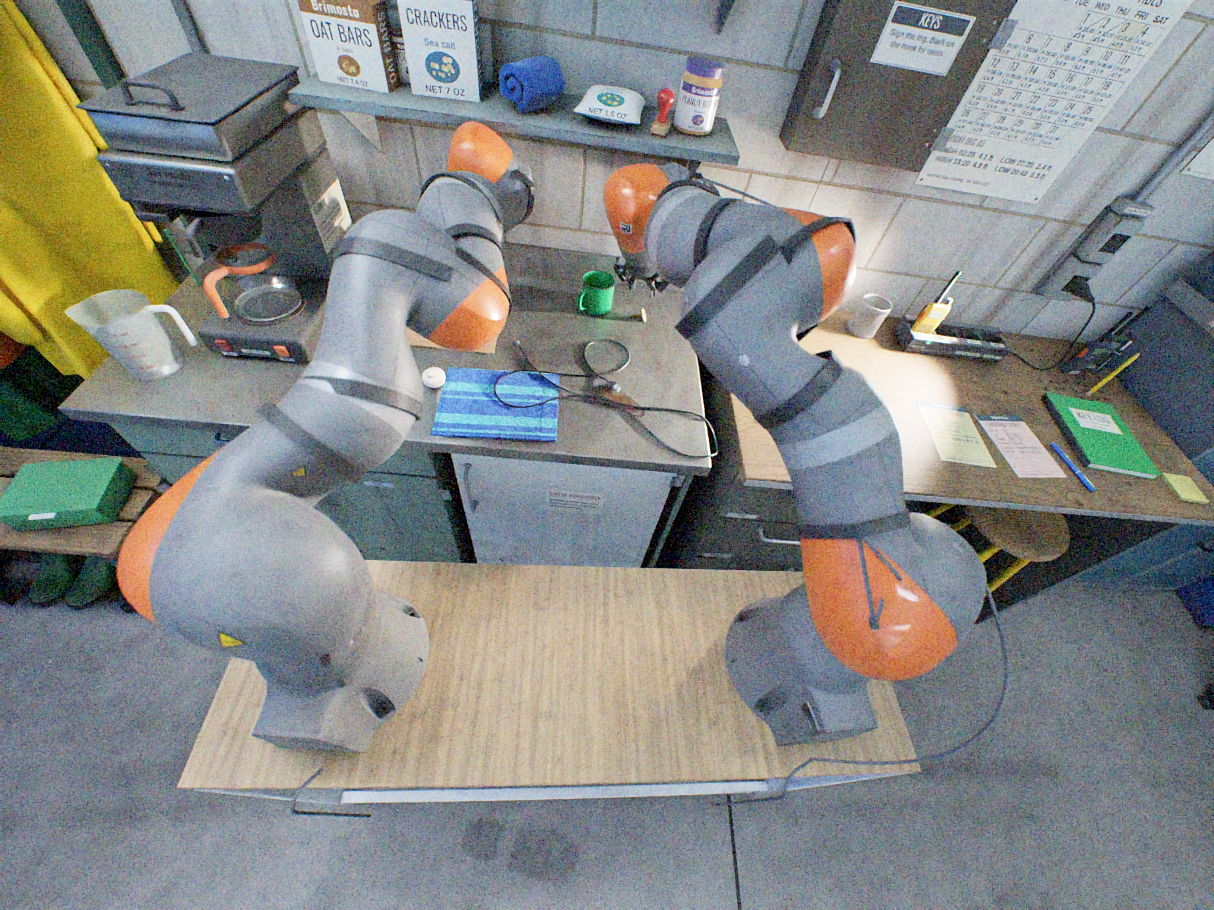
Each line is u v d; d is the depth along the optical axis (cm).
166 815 121.0
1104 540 139.5
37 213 99.6
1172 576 188.1
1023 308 144.1
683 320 55.4
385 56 87.9
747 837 134.0
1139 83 99.3
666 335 126.9
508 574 93.5
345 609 51.5
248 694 75.7
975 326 138.0
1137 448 120.2
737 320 52.6
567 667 84.4
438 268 60.5
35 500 108.5
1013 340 147.7
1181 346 133.4
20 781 120.9
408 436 96.3
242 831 121.2
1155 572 185.7
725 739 80.5
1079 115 104.0
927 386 127.7
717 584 97.8
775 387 54.0
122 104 71.5
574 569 95.9
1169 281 135.5
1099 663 179.7
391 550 144.3
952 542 56.7
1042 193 117.3
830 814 139.8
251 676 77.3
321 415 52.4
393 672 73.4
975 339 137.9
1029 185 115.9
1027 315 146.0
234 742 71.7
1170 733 166.3
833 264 52.4
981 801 146.4
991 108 103.6
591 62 99.4
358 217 126.2
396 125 109.1
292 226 101.5
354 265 56.4
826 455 54.5
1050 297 134.0
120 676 138.3
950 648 53.9
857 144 102.9
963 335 139.5
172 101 71.4
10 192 93.7
